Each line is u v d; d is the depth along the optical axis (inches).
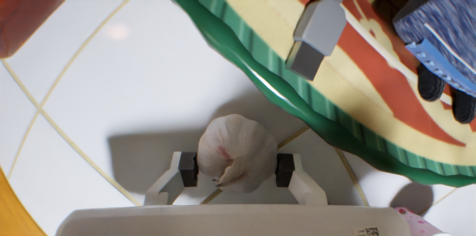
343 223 4.92
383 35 3.56
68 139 4.73
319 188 5.60
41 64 3.02
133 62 4.23
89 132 4.85
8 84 2.67
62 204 5.69
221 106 5.60
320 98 3.64
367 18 3.33
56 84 3.64
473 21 2.19
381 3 3.70
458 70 3.00
